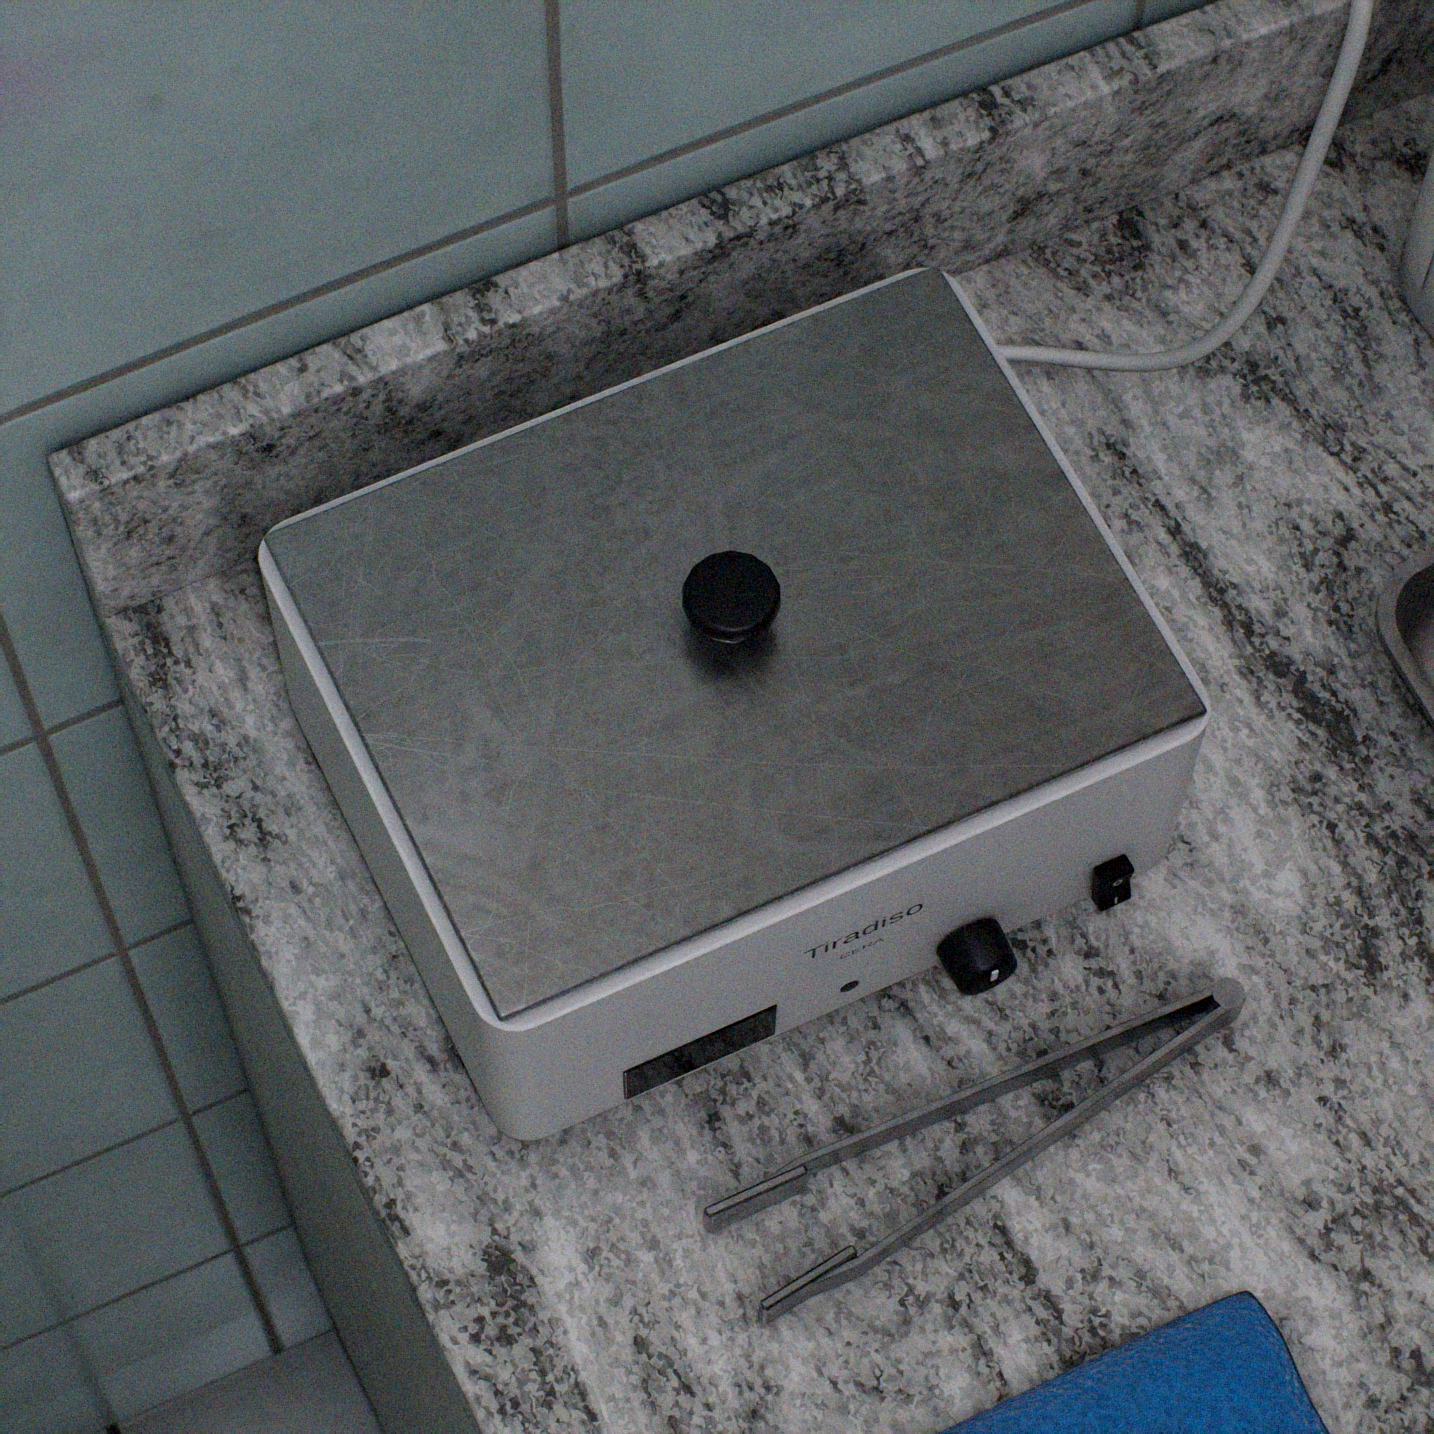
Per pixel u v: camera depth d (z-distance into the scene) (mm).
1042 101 1112
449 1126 1052
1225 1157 1048
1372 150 1201
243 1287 1815
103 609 1115
